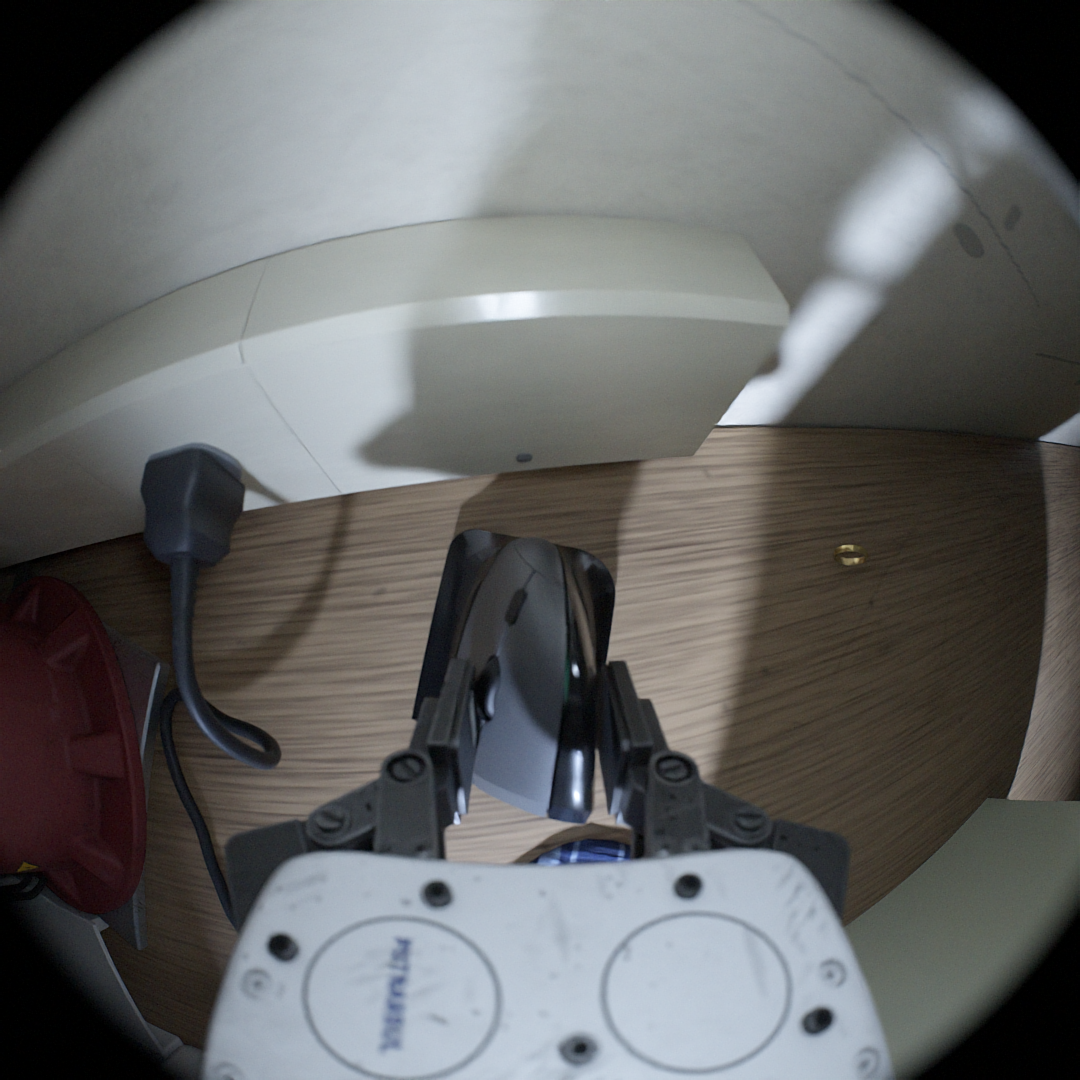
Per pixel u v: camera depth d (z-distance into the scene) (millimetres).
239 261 87
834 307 137
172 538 96
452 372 103
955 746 179
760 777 173
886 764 176
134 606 170
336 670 174
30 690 99
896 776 174
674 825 75
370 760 164
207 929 123
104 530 130
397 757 92
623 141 77
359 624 181
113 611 167
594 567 186
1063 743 180
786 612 197
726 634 192
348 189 78
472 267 88
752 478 218
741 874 56
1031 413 225
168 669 161
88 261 59
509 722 120
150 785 144
